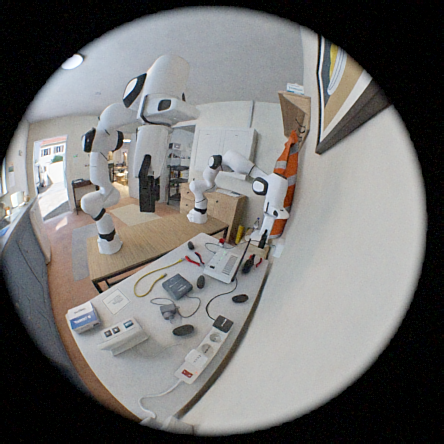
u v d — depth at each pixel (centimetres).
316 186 27.3
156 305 39.5
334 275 9.1
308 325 8.6
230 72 86.8
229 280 53.9
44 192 312.7
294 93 38.8
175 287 45.9
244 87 117.2
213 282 55.3
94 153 40.6
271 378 6.0
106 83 69.6
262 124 165.3
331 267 10.5
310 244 21.3
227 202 198.8
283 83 80.6
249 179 210.0
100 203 52.2
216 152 201.8
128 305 35.6
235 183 225.3
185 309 40.8
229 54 53.4
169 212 303.2
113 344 15.7
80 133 156.4
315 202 25.7
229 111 182.5
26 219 37.3
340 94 6.3
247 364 14.1
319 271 13.2
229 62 67.2
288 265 32.5
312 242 20.5
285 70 55.8
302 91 38.4
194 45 41.1
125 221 231.4
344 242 9.4
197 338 30.9
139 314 34.0
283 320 15.8
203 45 41.5
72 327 14.5
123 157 1037.7
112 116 25.9
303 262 21.4
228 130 178.8
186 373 16.8
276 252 55.3
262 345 15.9
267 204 54.5
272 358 9.7
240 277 59.9
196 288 50.9
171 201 376.4
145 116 16.5
